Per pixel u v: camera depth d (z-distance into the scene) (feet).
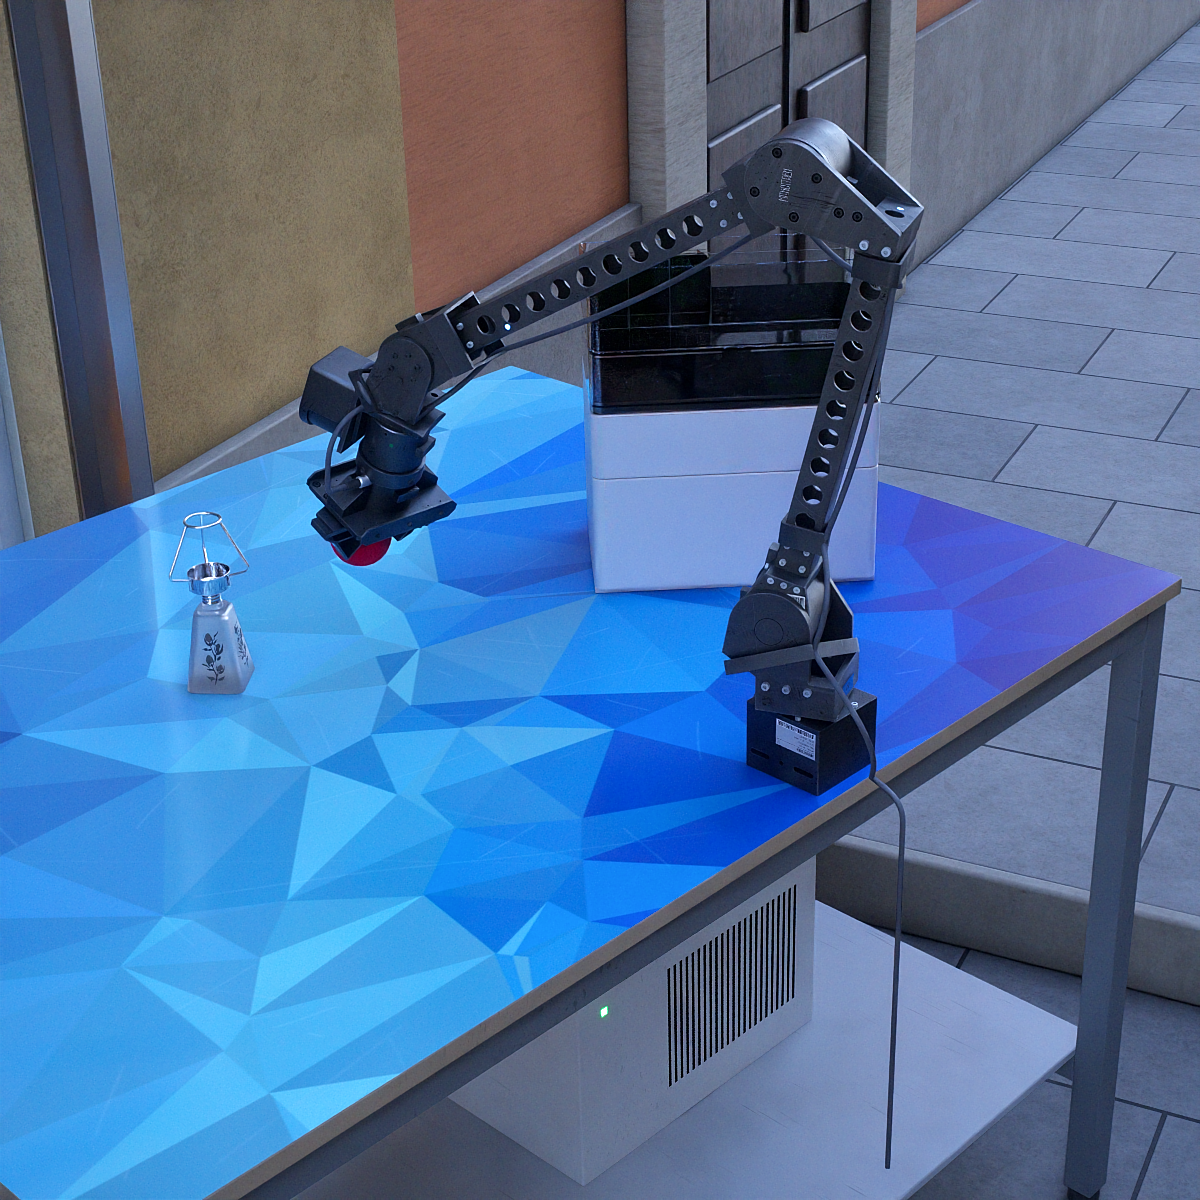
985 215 19.917
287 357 9.985
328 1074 4.960
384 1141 7.785
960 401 15.478
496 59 11.307
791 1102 7.921
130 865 5.800
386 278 10.674
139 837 5.929
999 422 15.075
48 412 8.612
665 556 7.191
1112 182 20.859
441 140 10.931
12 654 6.979
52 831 5.971
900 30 16.521
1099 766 10.717
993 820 10.282
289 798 6.098
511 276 11.789
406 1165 7.663
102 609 7.270
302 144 9.789
